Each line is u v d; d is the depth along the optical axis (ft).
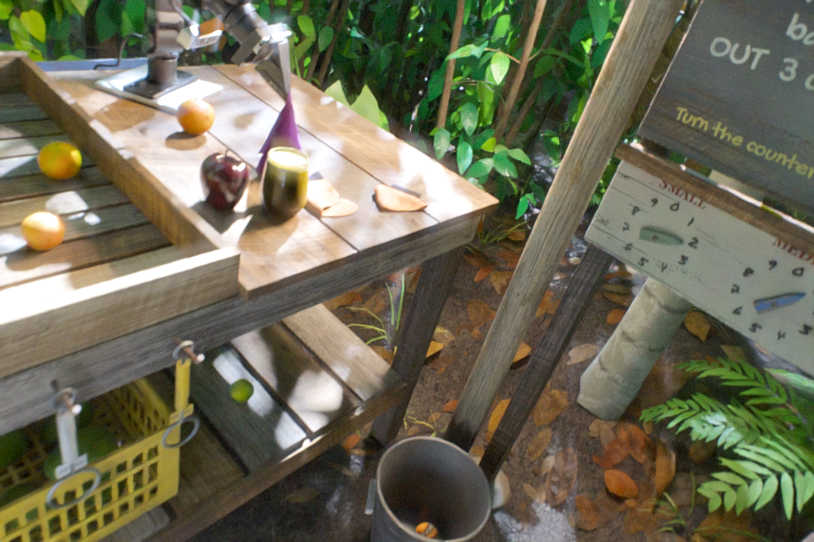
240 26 3.150
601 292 6.833
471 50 4.860
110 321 2.264
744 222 3.134
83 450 3.108
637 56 3.137
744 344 6.399
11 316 1.972
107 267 2.678
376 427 5.432
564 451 5.576
